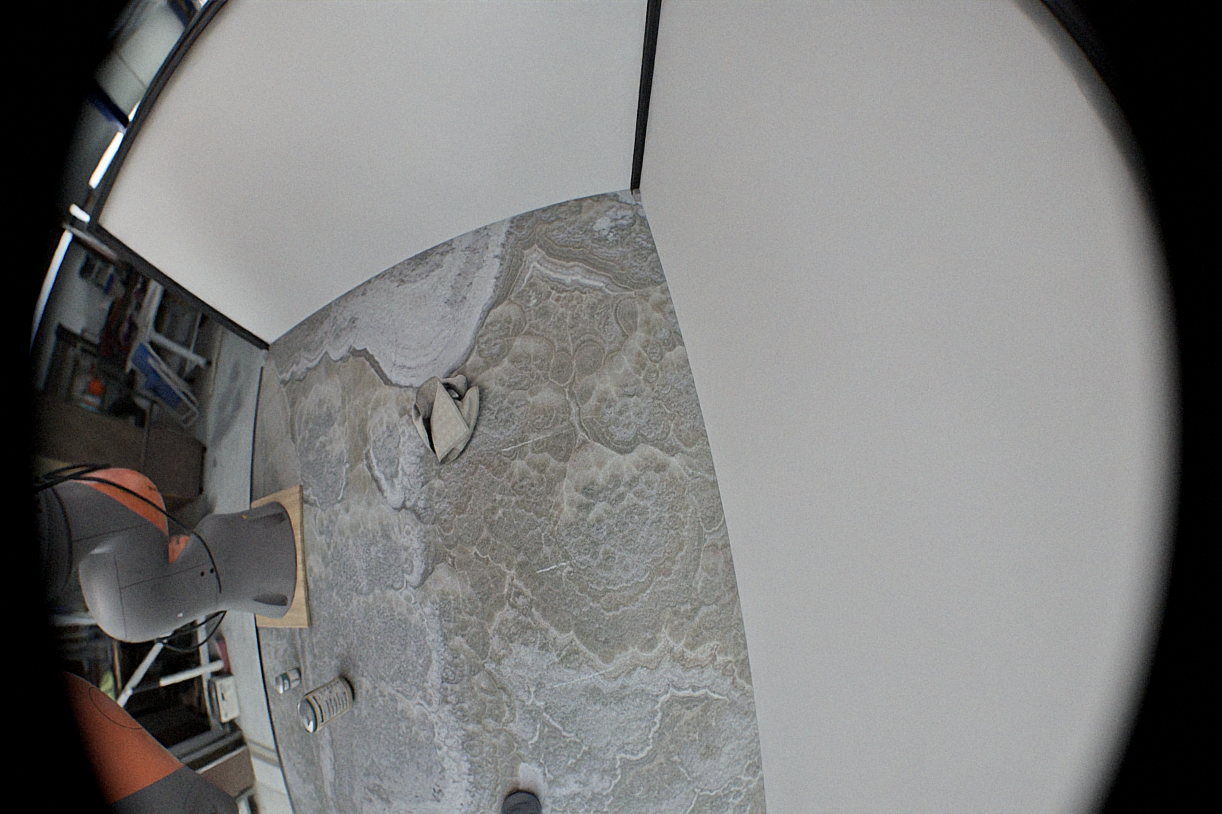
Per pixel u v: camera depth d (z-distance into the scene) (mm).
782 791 326
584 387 549
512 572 478
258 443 498
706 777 403
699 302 467
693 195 401
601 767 408
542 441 526
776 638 355
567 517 501
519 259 606
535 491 508
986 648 75
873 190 134
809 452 263
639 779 403
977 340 85
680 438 534
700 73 287
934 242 101
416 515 490
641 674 448
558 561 485
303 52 183
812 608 272
